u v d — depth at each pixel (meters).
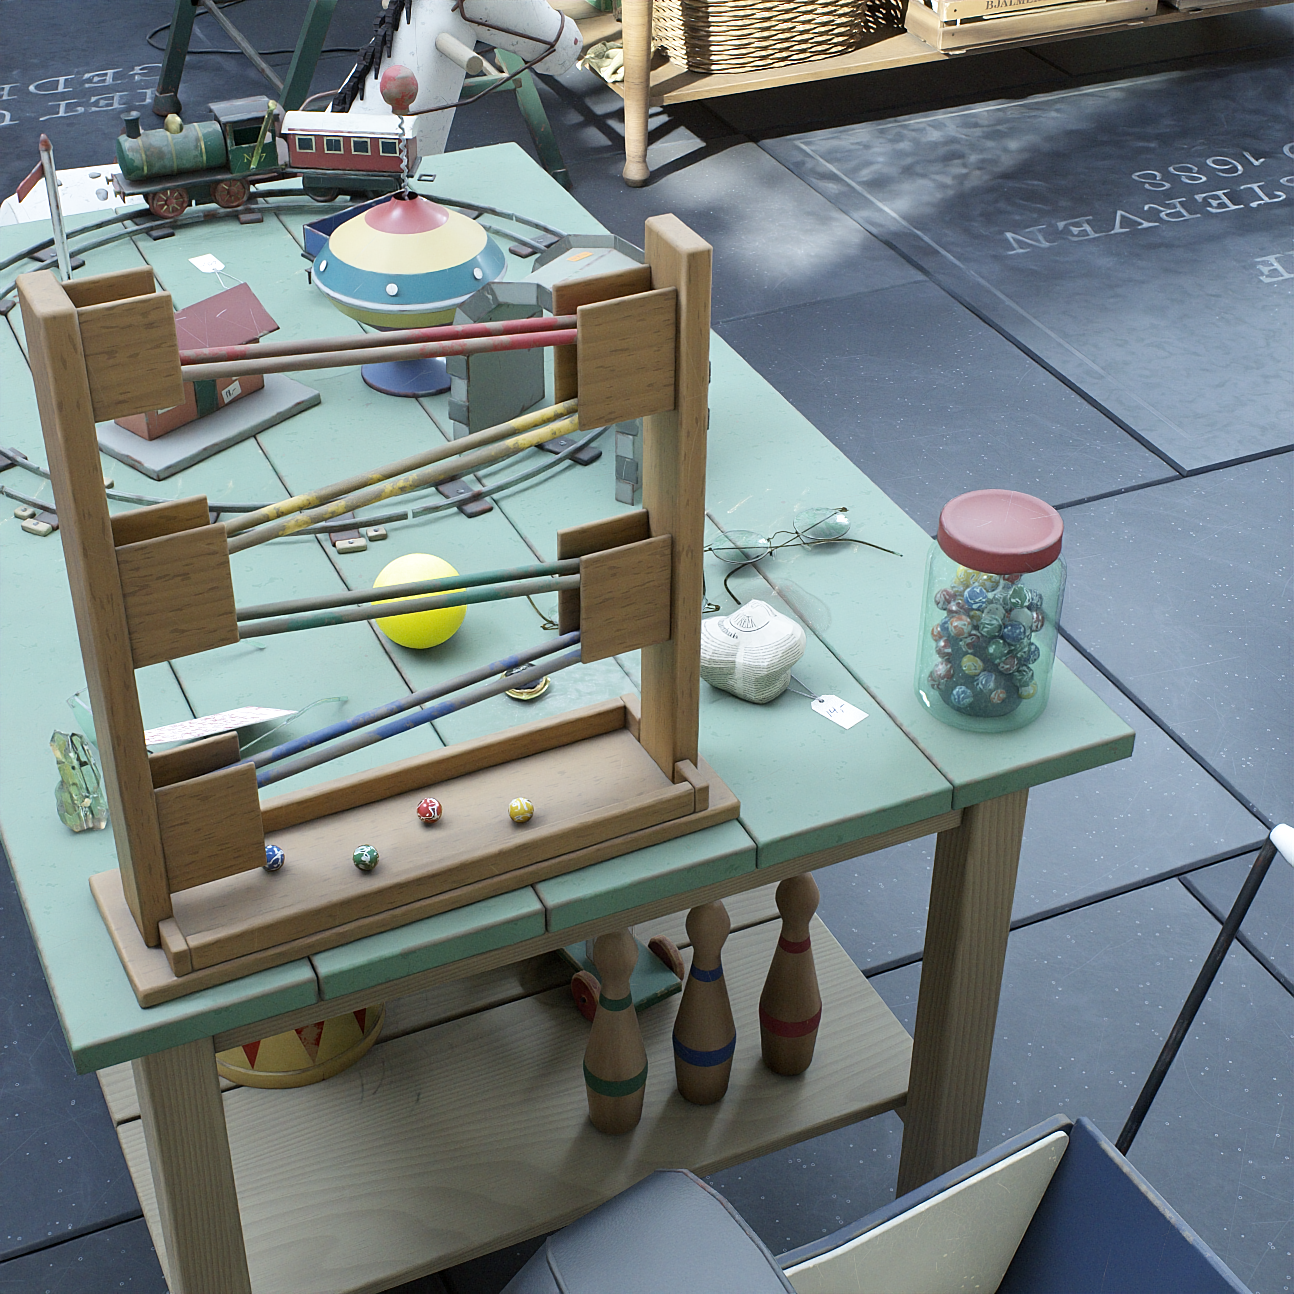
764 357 3.159
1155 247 3.482
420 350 1.095
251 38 4.253
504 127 3.883
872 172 3.725
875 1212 1.395
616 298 1.129
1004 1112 1.954
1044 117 3.940
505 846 1.252
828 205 3.609
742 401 1.765
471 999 1.764
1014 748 1.387
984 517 1.356
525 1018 1.746
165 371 1.029
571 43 2.445
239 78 4.072
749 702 1.426
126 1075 1.692
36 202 2.242
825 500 1.637
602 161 3.757
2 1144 1.915
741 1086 1.687
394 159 2.019
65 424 1.013
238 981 1.207
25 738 1.388
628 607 1.243
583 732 1.364
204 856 1.198
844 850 1.438
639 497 1.639
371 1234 1.566
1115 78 4.107
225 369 1.050
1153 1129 1.939
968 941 1.529
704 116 3.932
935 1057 1.607
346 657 1.464
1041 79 4.102
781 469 1.675
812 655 1.470
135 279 1.031
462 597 1.192
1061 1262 1.452
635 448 1.622
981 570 1.331
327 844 1.283
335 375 1.796
